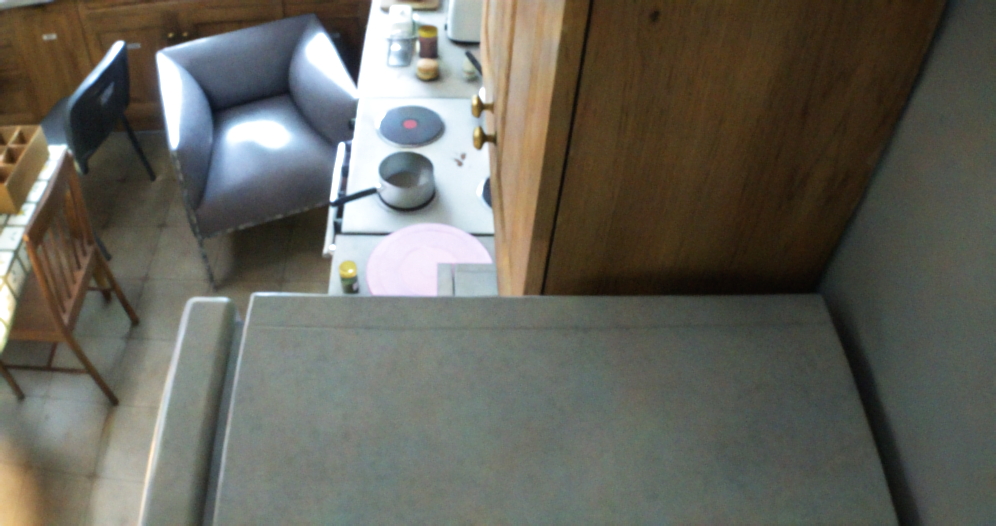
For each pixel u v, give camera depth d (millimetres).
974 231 459
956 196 482
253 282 2794
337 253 1708
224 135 2637
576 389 570
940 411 492
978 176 452
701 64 508
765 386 579
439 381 568
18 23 2755
